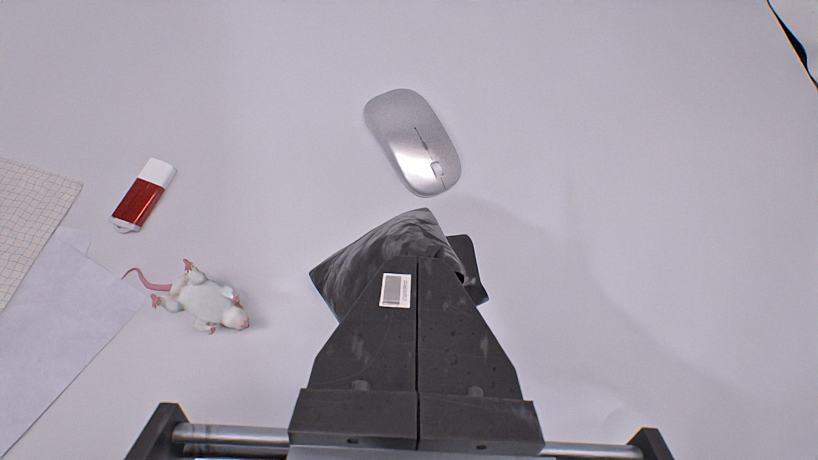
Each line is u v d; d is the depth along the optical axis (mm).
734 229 380
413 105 310
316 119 311
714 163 401
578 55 403
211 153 283
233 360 246
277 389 247
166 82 291
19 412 213
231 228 270
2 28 275
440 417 95
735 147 416
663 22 452
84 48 284
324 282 237
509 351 290
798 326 361
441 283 148
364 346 119
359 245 228
